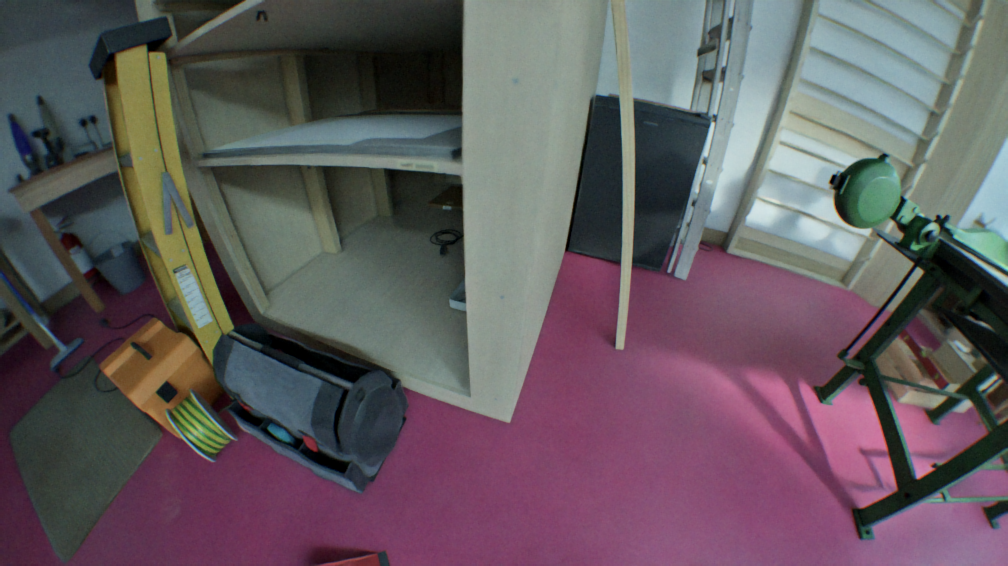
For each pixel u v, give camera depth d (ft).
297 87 3.081
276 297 3.807
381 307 3.792
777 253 6.139
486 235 1.681
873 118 3.550
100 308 3.406
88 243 3.777
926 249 1.526
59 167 2.173
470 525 2.105
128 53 1.019
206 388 2.515
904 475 1.424
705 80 4.093
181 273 1.960
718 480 2.352
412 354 3.211
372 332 3.427
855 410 2.791
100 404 2.127
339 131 2.170
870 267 4.982
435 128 2.110
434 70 6.072
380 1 1.548
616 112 3.852
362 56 4.072
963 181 2.616
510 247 1.681
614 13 1.735
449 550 1.930
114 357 1.912
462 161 1.530
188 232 1.955
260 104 2.902
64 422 1.747
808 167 4.803
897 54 2.594
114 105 1.425
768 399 3.089
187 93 1.838
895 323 2.056
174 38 1.481
